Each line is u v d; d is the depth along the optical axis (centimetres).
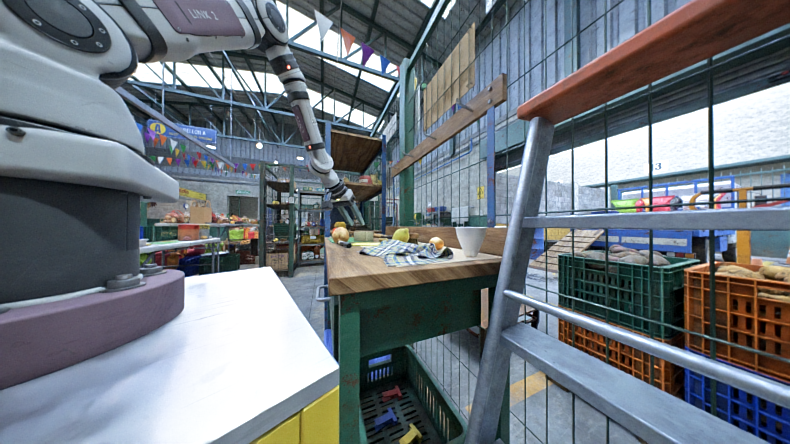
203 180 811.1
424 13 397.1
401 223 116.8
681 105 195.9
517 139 326.4
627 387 22.3
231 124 860.4
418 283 33.0
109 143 15.0
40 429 9.0
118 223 17.3
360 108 740.9
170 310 19.1
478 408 31.5
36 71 13.4
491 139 53.5
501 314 32.5
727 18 19.8
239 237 510.9
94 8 16.2
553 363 26.4
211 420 9.5
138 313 16.2
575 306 95.7
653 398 20.8
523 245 36.8
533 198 37.6
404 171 113.5
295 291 237.4
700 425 18.0
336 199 54.9
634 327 76.8
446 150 536.1
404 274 31.9
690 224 19.3
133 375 12.3
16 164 12.4
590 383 23.0
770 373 53.9
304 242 378.3
